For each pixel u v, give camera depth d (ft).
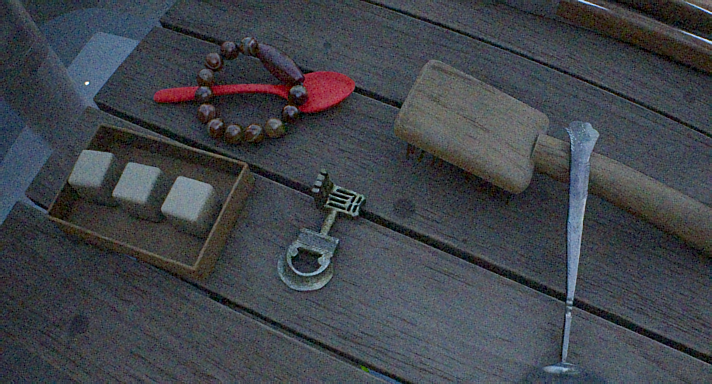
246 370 0.990
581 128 1.066
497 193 1.183
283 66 1.157
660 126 1.303
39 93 1.895
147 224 1.060
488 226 1.152
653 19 1.448
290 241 1.096
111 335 0.979
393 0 1.368
